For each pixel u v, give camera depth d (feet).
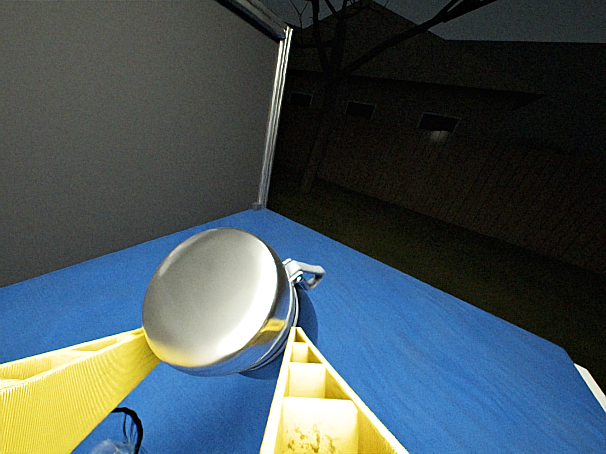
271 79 2.956
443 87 19.434
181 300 0.227
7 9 1.181
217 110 2.456
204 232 0.271
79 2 1.371
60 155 1.557
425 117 20.734
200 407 1.181
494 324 2.266
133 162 1.957
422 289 2.571
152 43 1.749
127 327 1.490
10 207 1.456
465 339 2.000
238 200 3.335
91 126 1.635
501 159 11.969
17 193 1.458
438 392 1.512
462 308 2.399
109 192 1.891
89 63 1.505
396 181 15.042
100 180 1.806
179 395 1.210
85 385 0.178
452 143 12.898
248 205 3.590
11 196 1.441
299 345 0.223
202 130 2.397
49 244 1.692
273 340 0.236
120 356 0.211
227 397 1.245
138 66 1.730
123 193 1.985
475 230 13.423
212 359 0.196
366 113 23.330
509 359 1.894
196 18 1.939
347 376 1.486
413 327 2.005
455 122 19.679
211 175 2.731
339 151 16.587
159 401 1.170
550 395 1.663
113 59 1.596
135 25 1.626
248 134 2.988
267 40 2.661
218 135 2.593
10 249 1.529
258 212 3.613
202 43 2.059
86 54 1.478
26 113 1.364
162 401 1.173
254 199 3.664
